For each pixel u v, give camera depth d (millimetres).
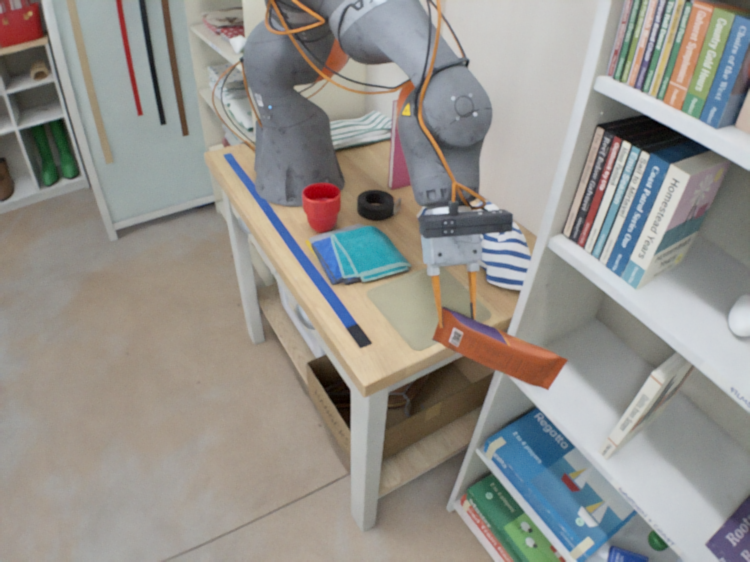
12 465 1408
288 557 1294
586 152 664
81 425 1562
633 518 1018
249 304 1759
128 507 1360
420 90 617
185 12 1931
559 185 685
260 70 1019
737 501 724
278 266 1049
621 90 553
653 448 815
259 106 1098
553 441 1120
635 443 824
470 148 663
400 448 1335
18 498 1324
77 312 1976
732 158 459
